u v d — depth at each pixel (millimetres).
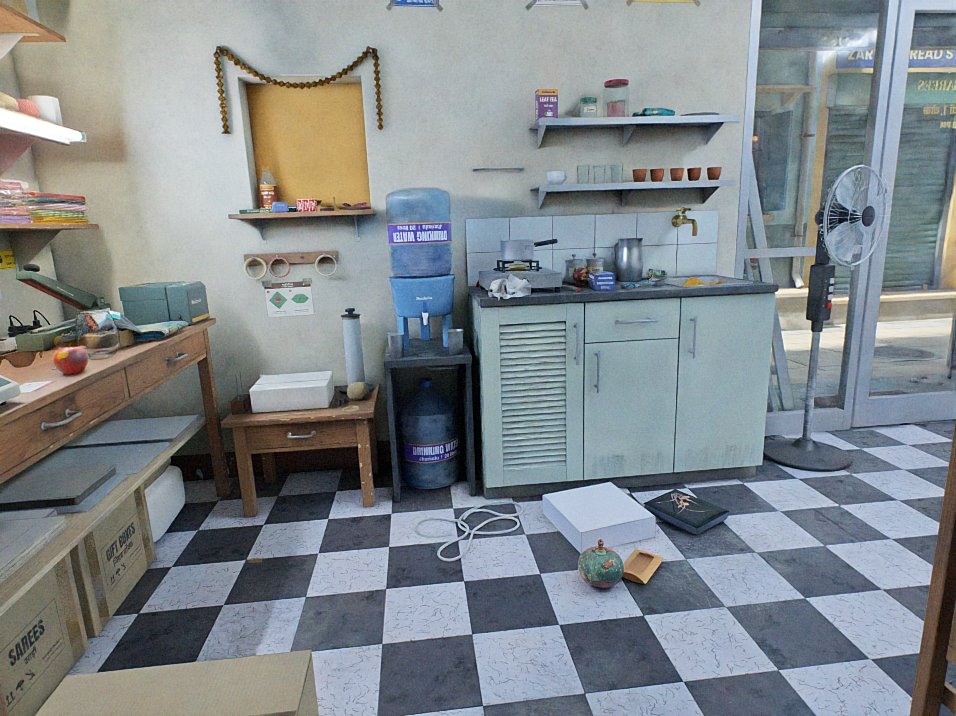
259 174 2549
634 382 2312
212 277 2507
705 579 1815
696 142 2613
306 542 2119
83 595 1619
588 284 2402
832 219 2405
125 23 2264
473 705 1369
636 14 2467
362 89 2412
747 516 2189
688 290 2237
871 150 2724
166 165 2390
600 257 2672
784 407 3158
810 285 2541
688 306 2267
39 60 2259
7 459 1206
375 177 2492
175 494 2299
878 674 1417
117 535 1795
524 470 2342
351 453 2750
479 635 1603
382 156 2477
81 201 2229
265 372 2621
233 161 2416
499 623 1649
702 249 2719
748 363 2349
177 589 1864
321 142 2549
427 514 2294
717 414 2384
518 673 1462
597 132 2555
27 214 1911
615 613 1673
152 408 2600
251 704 925
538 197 2588
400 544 2082
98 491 1725
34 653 1392
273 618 1706
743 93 2589
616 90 2526
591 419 2326
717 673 1439
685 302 2262
